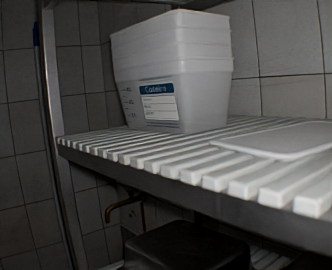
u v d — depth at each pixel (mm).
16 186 1373
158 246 781
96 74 1582
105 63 1569
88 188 1601
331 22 633
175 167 378
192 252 734
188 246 767
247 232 964
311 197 231
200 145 503
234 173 328
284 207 254
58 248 1514
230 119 796
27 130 1392
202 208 344
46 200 1467
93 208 1625
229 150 437
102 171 553
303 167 314
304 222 238
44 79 755
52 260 1495
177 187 376
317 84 698
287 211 251
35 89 1400
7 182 1346
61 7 1433
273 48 782
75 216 815
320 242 226
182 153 445
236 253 708
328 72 667
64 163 788
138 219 1556
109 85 1569
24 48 1349
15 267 1374
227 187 323
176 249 757
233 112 939
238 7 847
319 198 226
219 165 368
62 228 1329
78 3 1484
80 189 1575
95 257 1647
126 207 1644
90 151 573
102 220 1664
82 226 1592
